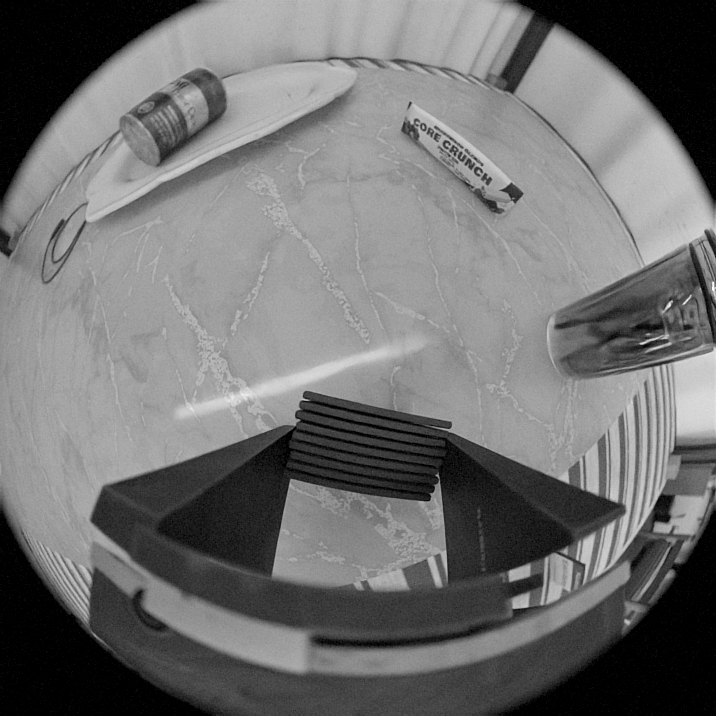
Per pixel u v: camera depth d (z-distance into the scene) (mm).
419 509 151
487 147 226
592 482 169
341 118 208
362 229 181
